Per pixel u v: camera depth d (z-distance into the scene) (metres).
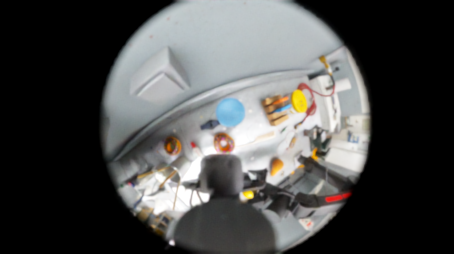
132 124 0.150
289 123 0.405
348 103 0.334
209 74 0.193
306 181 1.254
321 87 0.388
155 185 0.292
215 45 0.103
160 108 0.210
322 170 0.197
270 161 0.392
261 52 0.160
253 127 0.375
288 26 0.066
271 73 0.297
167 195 0.307
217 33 0.077
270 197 0.177
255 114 0.376
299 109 0.313
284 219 0.693
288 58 0.208
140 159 0.281
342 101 0.417
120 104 0.061
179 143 0.312
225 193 0.066
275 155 0.395
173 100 0.221
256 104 0.376
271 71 0.310
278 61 0.225
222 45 0.109
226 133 0.359
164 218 0.782
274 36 0.101
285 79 0.402
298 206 0.102
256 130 0.378
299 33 0.078
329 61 0.217
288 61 0.233
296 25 0.057
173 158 0.324
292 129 0.409
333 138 1.650
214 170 0.072
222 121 0.156
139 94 0.059
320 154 0.370
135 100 0.096
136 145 0.277
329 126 0.418
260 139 0.376
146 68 0.052
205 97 0.273
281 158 0.402
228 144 0.331
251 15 0.050
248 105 0.371
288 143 0.407
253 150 0.377
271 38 0.108
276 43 0.126
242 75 0.276
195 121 0.340
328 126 0.431
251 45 0.128
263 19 0.058
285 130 0.389
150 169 0.260
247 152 0.373
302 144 0.427
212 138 0.352
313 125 0.445
